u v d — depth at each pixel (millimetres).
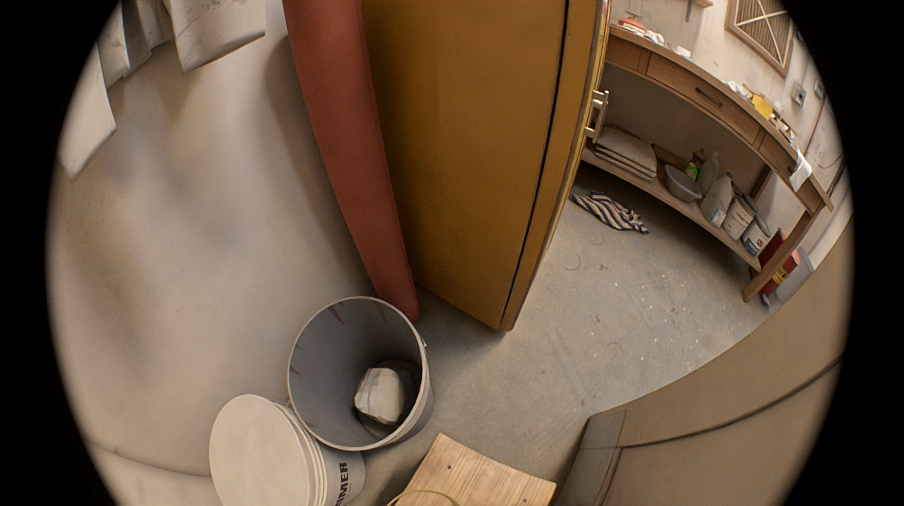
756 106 317
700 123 898
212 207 279
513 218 465
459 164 454
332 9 203
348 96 304
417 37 310
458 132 406
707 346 667
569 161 327
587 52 210
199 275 284
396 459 585
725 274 879
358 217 469
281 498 243
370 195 443
